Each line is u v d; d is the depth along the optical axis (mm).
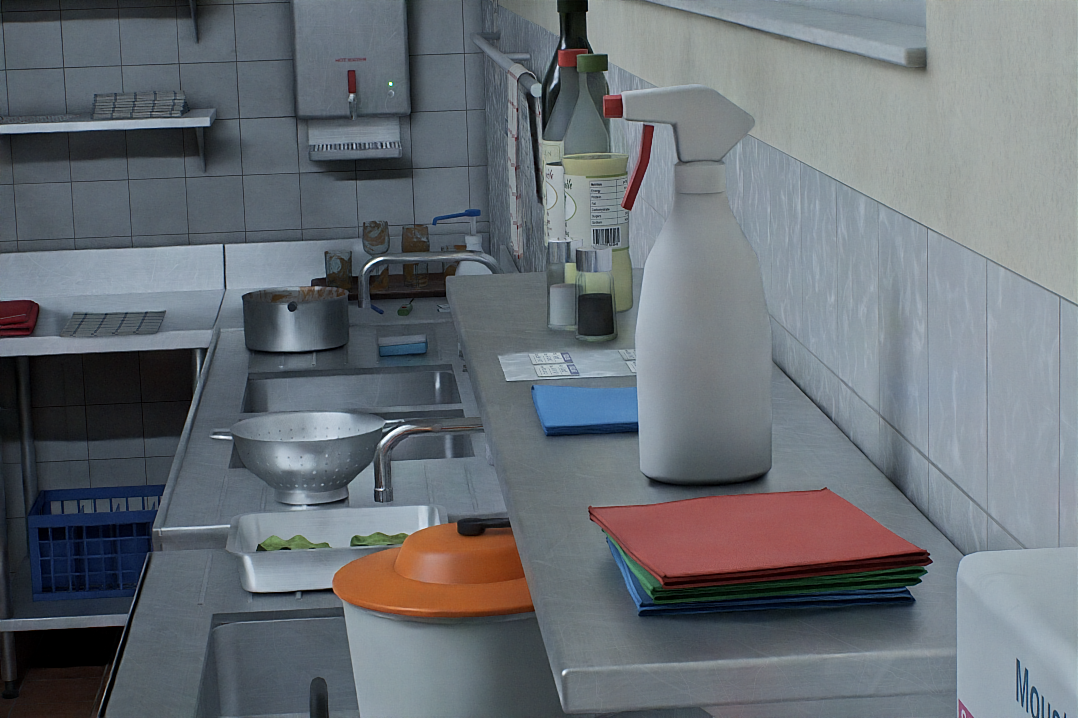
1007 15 1379
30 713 6114
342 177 6756
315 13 6552
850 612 1404
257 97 6702
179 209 6736
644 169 1709
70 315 6386
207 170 6724
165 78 6675
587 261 2306
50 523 6332
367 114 6608
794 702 1365
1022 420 1386
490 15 6308
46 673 6440
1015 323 1391
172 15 6649
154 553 3923
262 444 4149
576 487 1733
